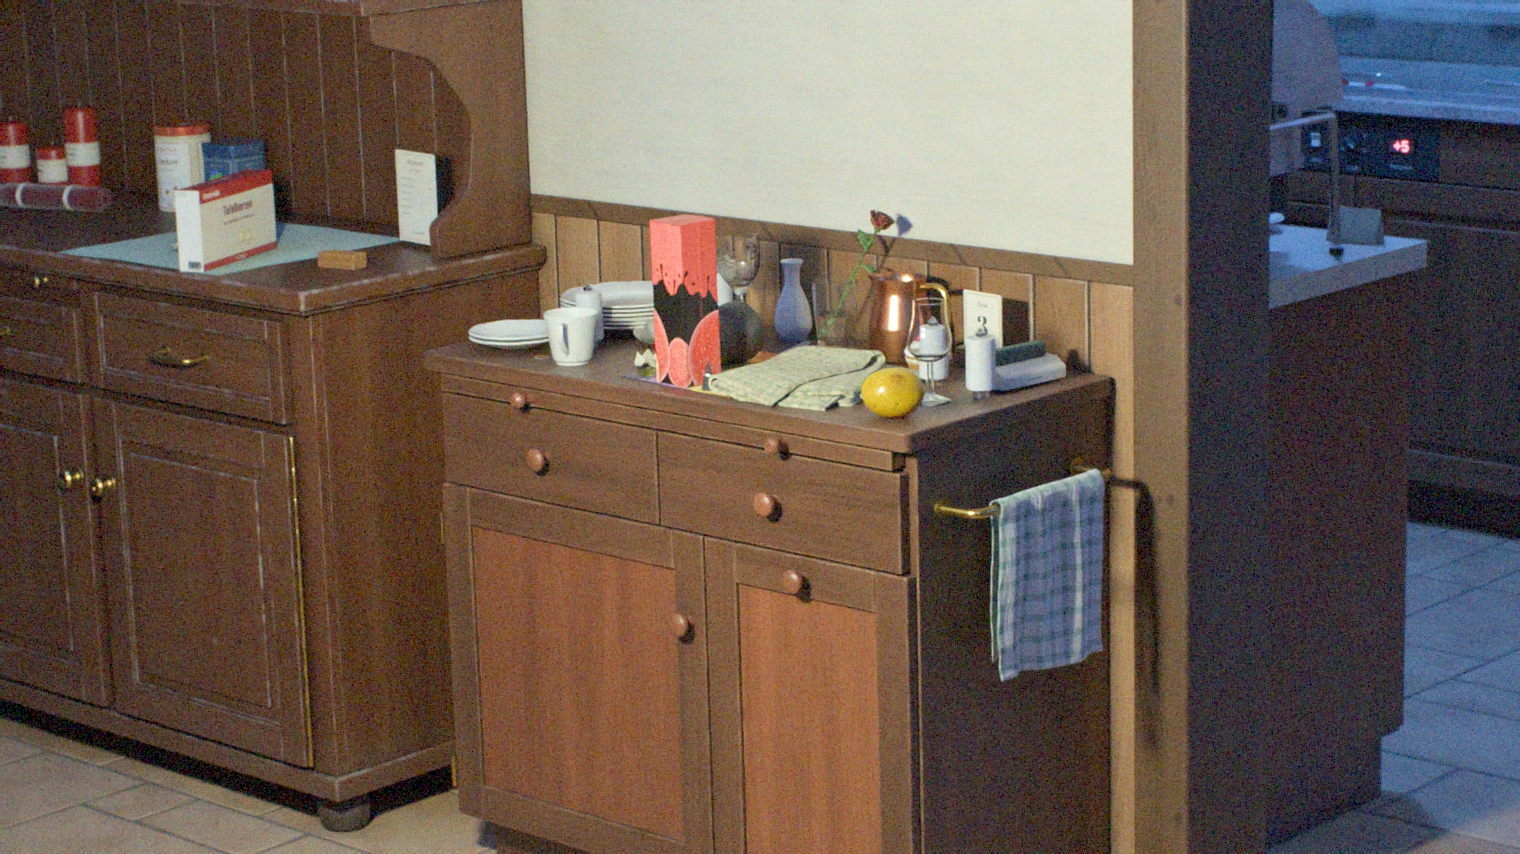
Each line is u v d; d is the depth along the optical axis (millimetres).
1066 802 4846
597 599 4949
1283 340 5078
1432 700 5961
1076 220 4774
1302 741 5271
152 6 6067
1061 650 4657
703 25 5192
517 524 5026
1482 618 6452
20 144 6279
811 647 4670
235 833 5454
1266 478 4861
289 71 5843
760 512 4633
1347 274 5146
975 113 4861
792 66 5084
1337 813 5376
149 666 5620
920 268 4980
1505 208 6831
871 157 5012
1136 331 4724
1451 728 5804
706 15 5184
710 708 4821
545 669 5056
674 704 4880
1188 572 4751
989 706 4681
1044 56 4757
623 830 4996
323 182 5837
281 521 5302
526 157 5494
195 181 5940
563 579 4991
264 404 5275
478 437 5048
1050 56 4750
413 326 5351
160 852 5375
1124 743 4889
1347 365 5218
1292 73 5070
